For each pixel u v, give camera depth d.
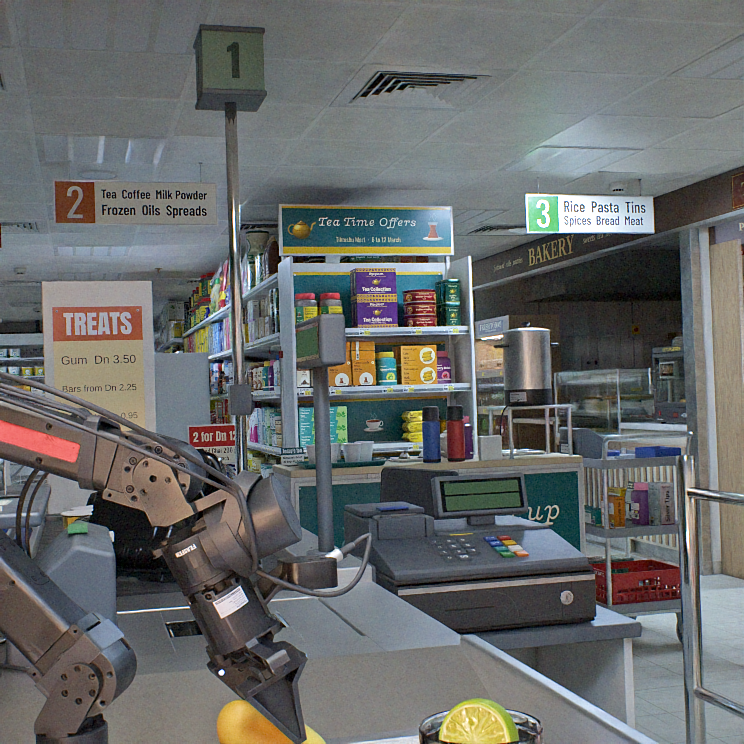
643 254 9.820
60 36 3.568
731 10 3.558
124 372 3.045
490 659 1.231
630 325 10.783
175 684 1.222
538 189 6.260
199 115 4.656
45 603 0.942
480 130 5.095
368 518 2.305
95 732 0.944
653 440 7.251
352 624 1.472
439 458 4.687
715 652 4.743
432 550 2.204
